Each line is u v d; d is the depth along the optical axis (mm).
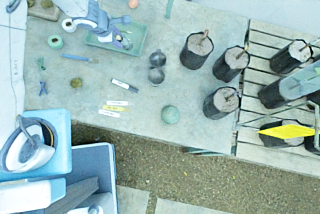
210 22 1080
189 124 930
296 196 1689
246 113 976
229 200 1620
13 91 330
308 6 1083
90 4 502
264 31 1106
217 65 932
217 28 1076
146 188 1571
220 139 930
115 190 1373
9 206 395
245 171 1691
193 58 889
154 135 900
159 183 1590
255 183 1676
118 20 599
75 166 1344
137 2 1019
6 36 284
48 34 958
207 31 778
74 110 886
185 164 1649
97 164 1363
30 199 402
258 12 1189
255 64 1049
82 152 1370
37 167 473
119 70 955
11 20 282
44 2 960
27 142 386
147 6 1059
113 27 663
